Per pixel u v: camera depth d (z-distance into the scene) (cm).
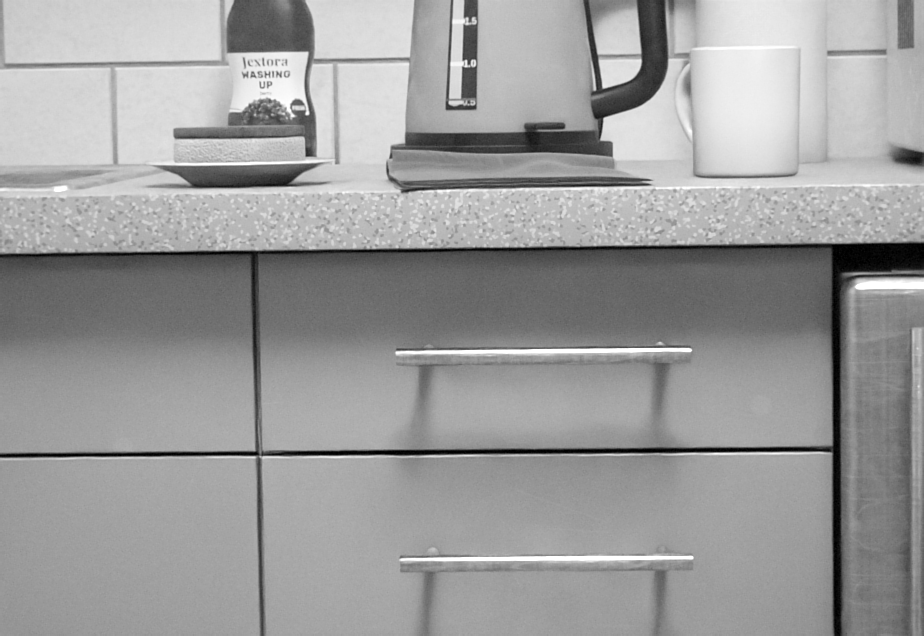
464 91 217.6
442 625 193.8
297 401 193.0
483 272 191.5
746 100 199.5
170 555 194.4
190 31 251.1
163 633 194.9
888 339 186.4
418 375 192.4
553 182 189.0
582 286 191.2
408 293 191.9
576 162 206.1
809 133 233.2
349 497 193.4
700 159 202.1
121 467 194.1
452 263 191.6
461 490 192.9
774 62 199.6
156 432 193.7
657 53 220.4
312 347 192.6
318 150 251.4
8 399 194.1
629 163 239.5
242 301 192.6
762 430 191.4
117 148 252.5
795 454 191.5
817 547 191.9
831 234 186.0
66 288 193.2
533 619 193.4
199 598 194.6
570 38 219.8
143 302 193.0
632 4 248.8
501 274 191.5
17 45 252.0
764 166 200.1
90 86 252.0
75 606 195.1
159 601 194.7
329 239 187.9
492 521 193.0
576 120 219.7
